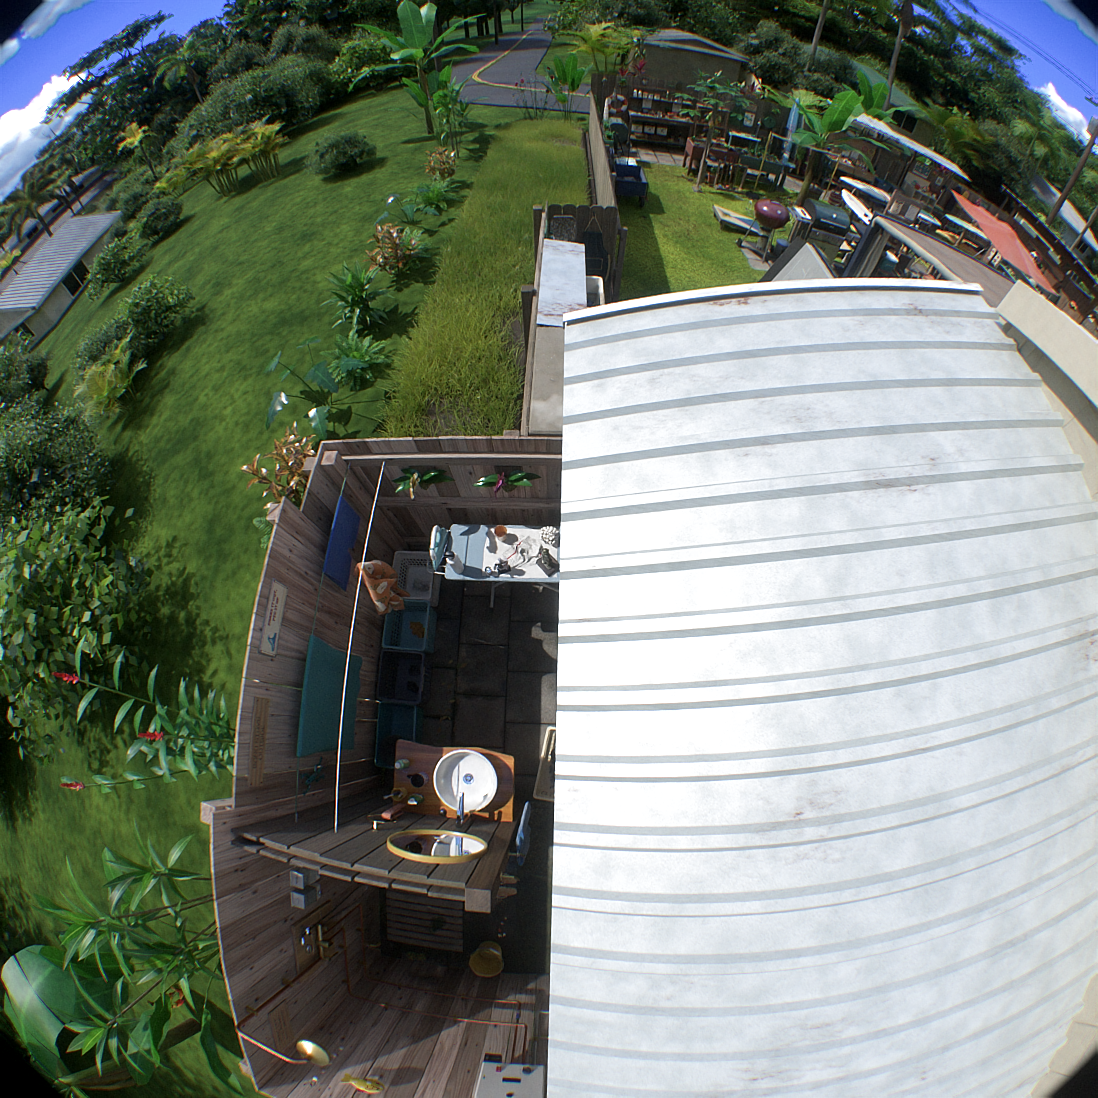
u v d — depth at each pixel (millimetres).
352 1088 803
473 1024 1598
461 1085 1012
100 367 4092
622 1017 749
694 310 1640
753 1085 516
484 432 3651
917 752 834
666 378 1542
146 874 1452
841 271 5621
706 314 1612
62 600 2386
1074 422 856
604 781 1090
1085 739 587
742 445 1340
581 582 1342
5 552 1959
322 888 1808
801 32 17536
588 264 4085
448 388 4019
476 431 3727
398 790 2230
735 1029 654
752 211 6425
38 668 1938
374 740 2869
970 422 1073
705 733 1064
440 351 4078
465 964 2307
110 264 6545
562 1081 671
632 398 1519
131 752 1761
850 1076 408
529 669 3309
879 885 713
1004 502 964
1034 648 767
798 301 1505
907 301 1343
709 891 884
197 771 2240
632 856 985
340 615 2465
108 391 4105
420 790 2240
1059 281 3684
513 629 3431
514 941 2411
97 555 2661
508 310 4365
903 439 1166
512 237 4989
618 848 991
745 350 1456
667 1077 615
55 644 2098
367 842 1520
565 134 7243
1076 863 415
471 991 1987
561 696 1198
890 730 895
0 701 2528
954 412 1127
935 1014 418
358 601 2731
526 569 2700
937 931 570
